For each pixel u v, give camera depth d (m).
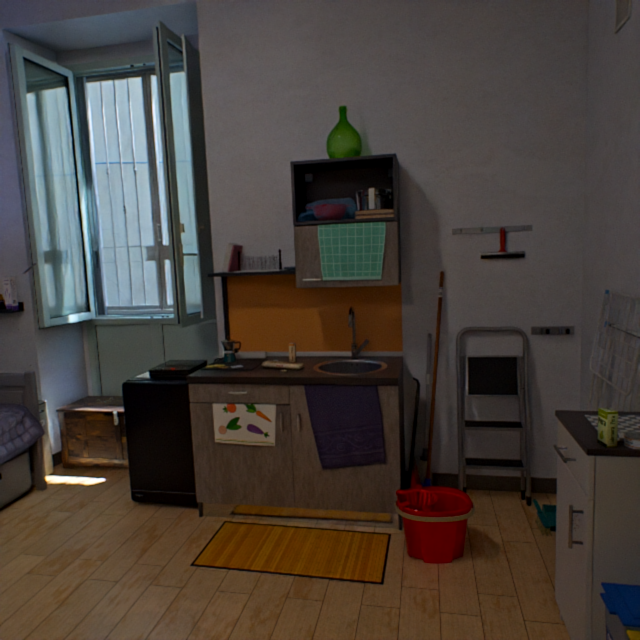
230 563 2.628
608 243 2.620
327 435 2.865
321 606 2.288
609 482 1.668
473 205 3.129
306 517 2.998
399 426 2.811
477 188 3.112
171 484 3.216
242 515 3.077
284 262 3.402
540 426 3.215
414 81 3.106
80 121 4.113
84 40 3.817
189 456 3.167
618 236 2.484
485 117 3.055
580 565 1.783
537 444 3.232
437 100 3.094
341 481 2.894
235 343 3.311
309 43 3.197
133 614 2.283
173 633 2.157
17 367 3.907
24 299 3.821
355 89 3.178
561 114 2.974
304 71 3.224
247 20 3.253
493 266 3.150
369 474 2.857
